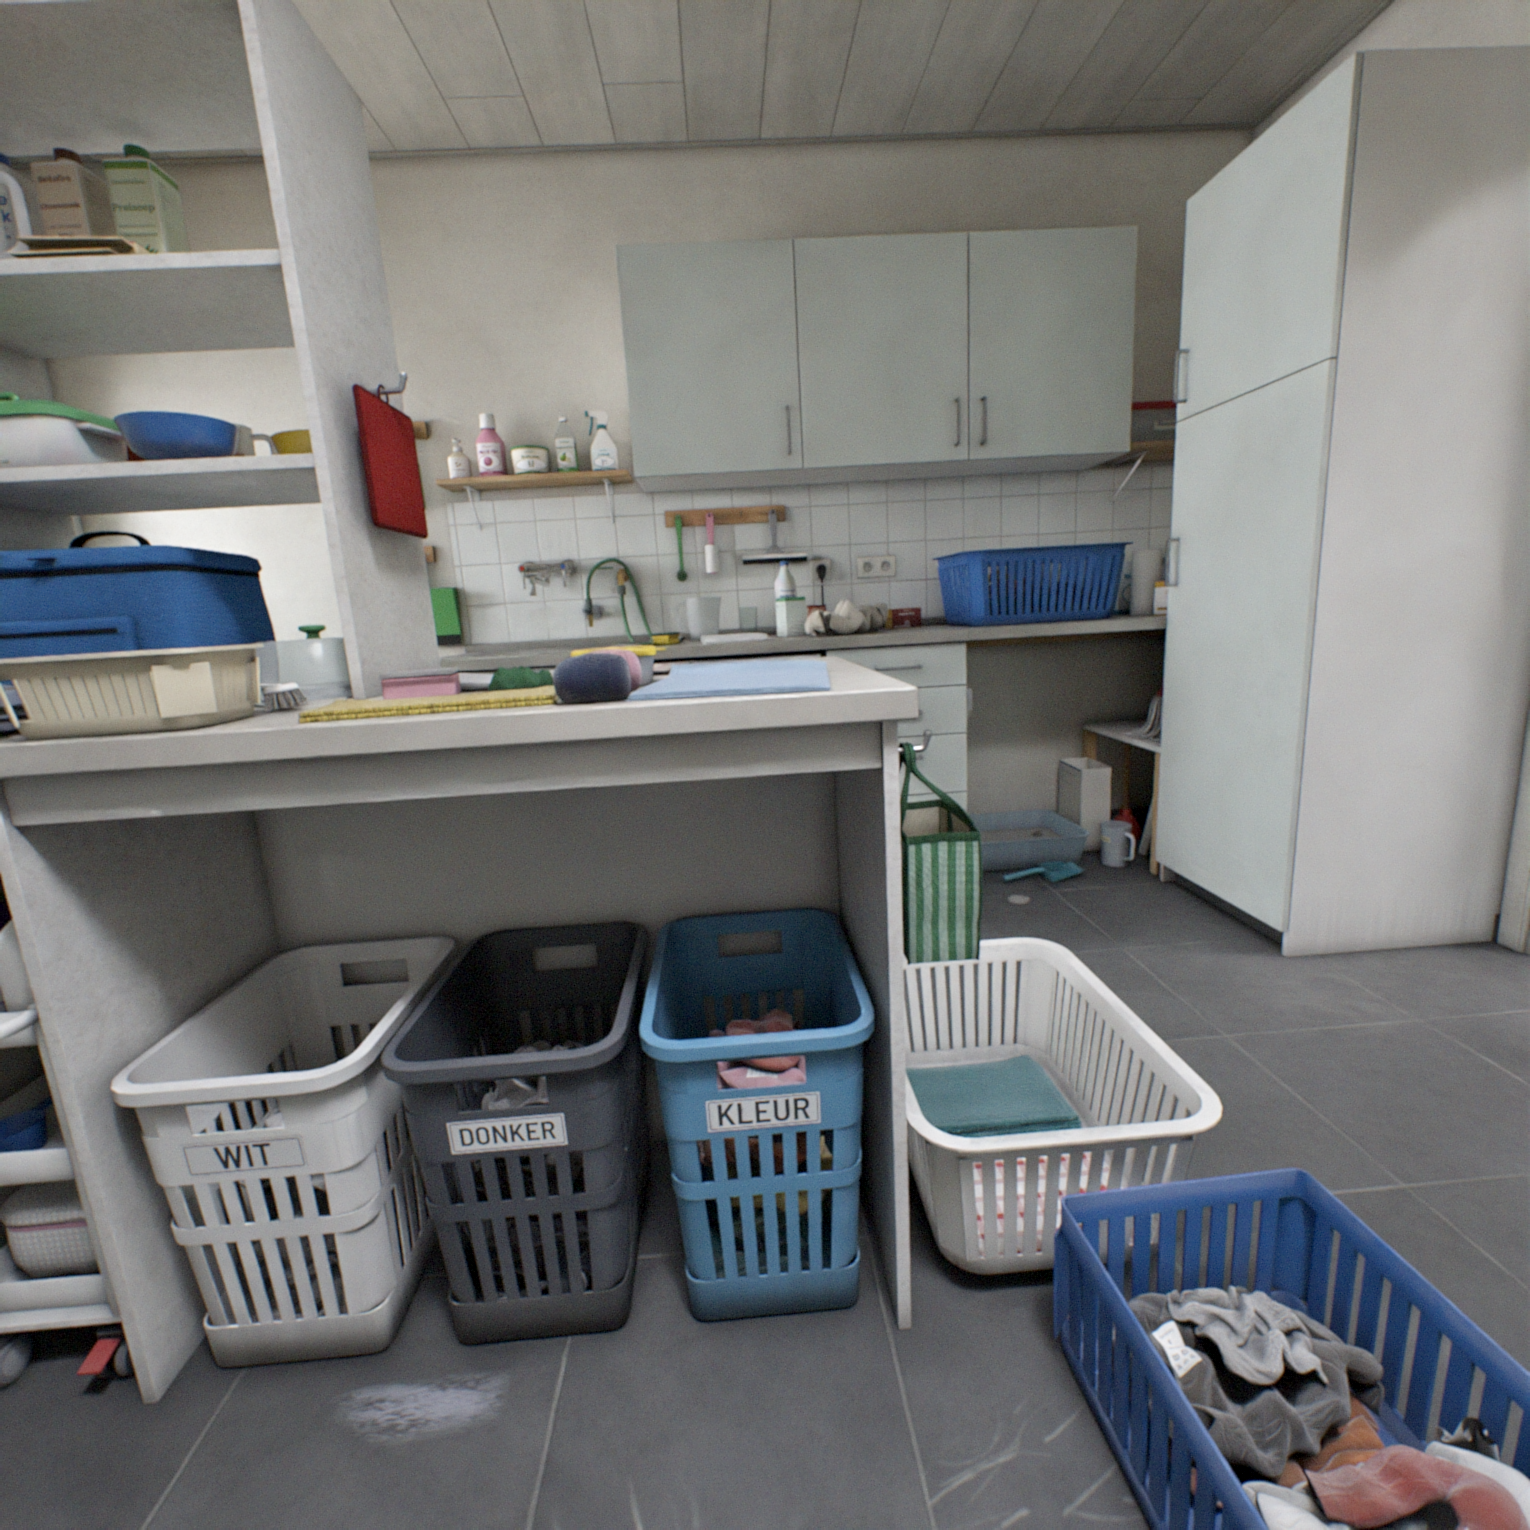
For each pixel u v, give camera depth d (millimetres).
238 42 1007
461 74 2237
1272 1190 996
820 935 1352
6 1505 896
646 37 2136
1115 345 2519
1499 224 1693
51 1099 1121
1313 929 2012
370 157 2593
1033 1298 1084
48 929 895
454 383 2752
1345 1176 1271
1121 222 2766
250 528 2811
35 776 850
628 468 2841
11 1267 1108
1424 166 1661
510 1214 1010
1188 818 2388
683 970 1351
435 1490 886
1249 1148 1347
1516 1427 886
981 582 2509
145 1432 970
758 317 2444
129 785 858
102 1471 927
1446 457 1788
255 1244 1105
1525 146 1664
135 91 1085
